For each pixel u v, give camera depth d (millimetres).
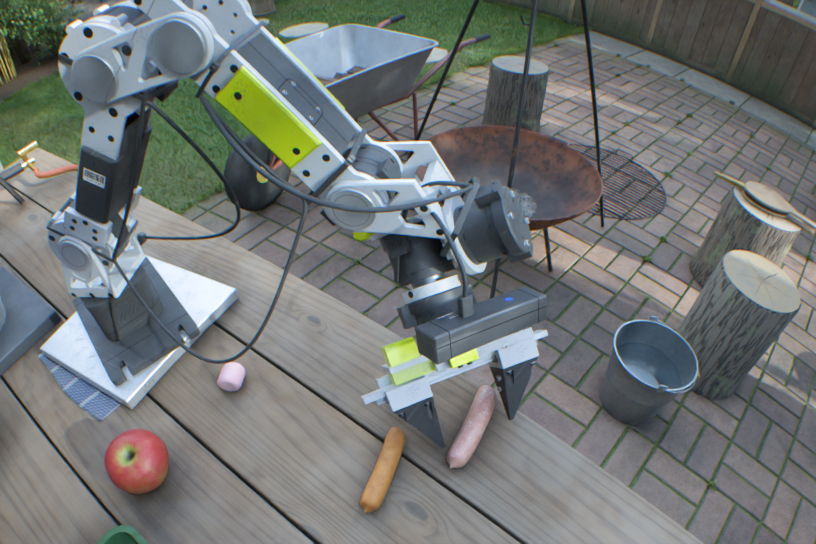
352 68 1983
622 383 1440
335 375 581
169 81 279
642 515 511
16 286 645
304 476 528
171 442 546
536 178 1800
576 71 2893
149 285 551
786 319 1270
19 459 540
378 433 549
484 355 491
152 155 2380
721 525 1448
